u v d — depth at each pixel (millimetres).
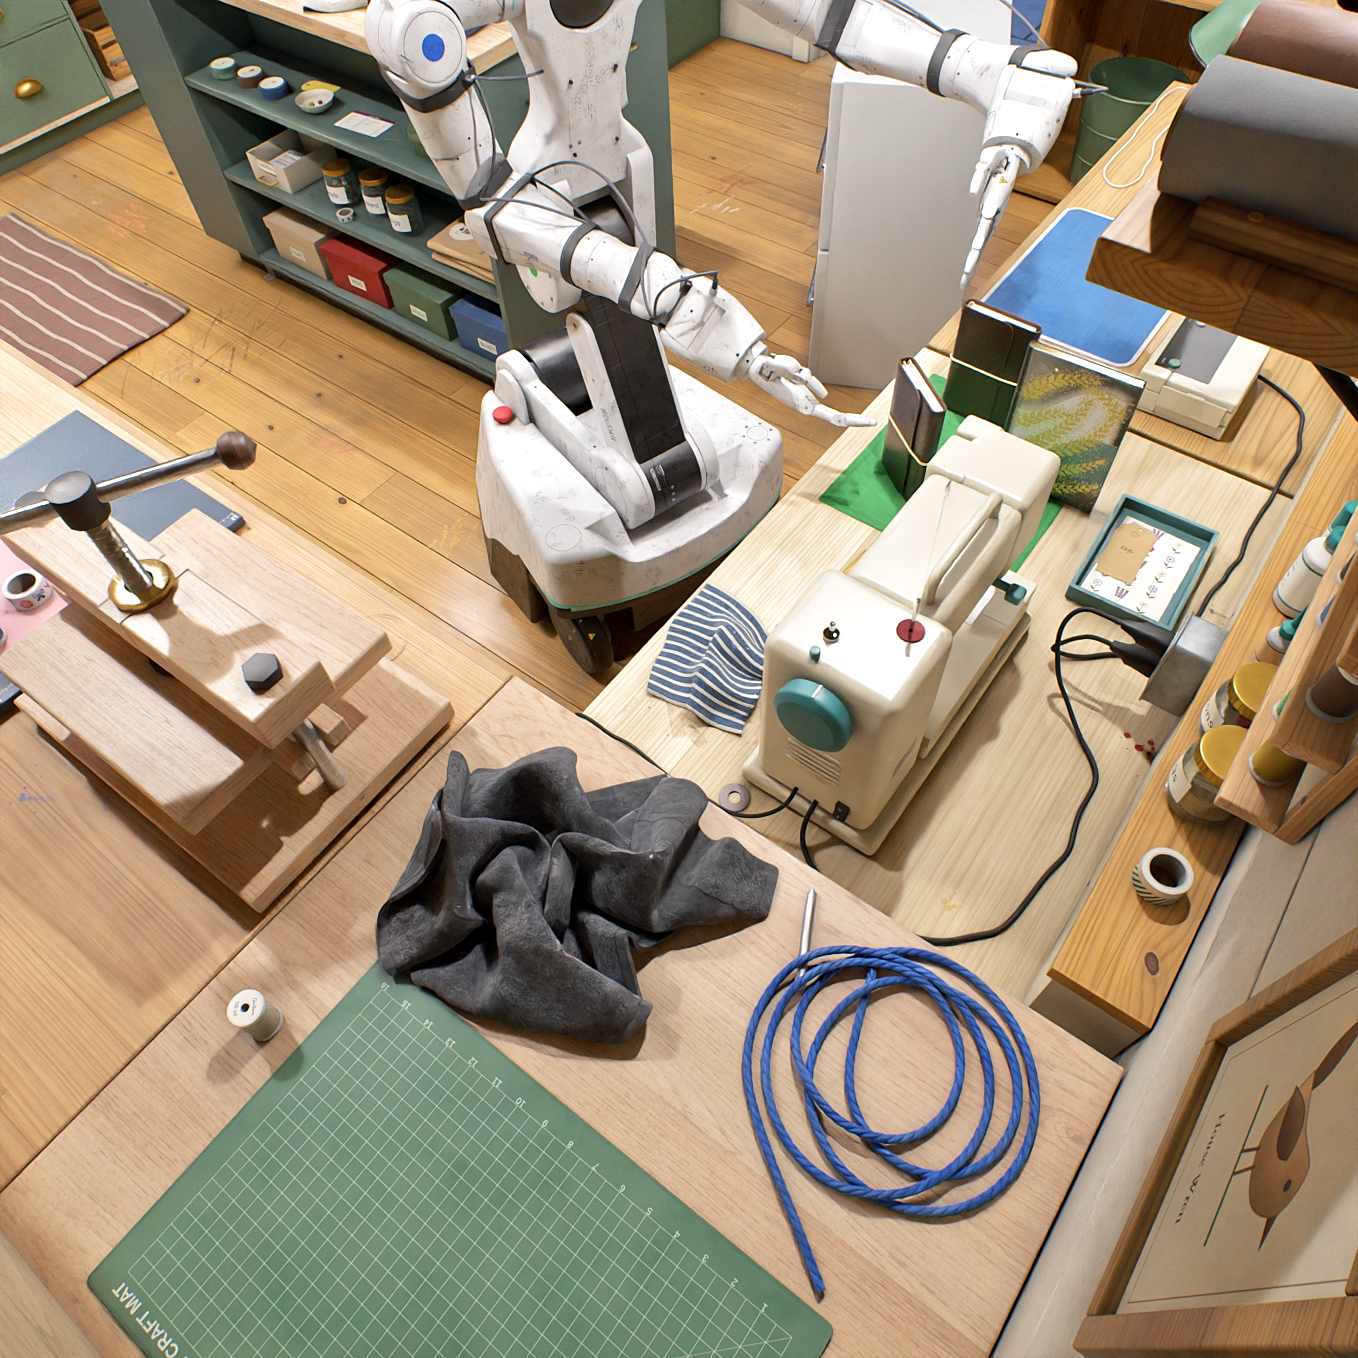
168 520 1122
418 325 2616
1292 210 358
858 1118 747
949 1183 726
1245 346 1407
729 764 1116
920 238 2218
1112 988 785
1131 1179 596
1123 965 795
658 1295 688
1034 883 1025
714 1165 738
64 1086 781
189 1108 770
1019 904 1013
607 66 1357
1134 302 1573
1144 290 382
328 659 863
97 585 810
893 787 1019
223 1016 810
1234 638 976
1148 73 2930
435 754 952
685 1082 772
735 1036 791
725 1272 695
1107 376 1159
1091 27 2999
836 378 2580
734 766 1114
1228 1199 416
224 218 2793
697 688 1143
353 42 1926
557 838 826
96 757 914
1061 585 1250
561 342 1989
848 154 2097
